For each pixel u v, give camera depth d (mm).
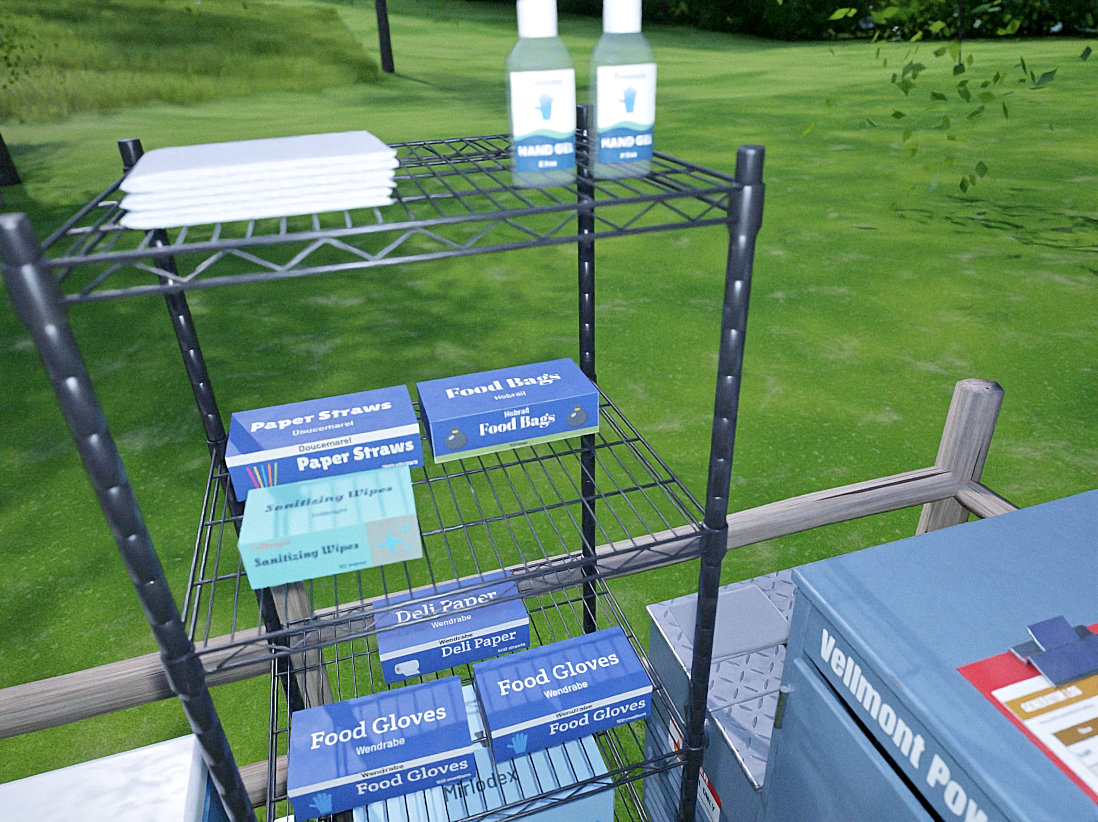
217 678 1385
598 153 662
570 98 622
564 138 634
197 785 1088
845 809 848
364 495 793
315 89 21425
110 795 1071
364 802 936
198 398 997
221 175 566
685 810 1064
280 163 576
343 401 985
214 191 568
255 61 23239
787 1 43146
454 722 969
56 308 512
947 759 691
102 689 1326
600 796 1128
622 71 629
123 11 28836
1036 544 898
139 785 1084
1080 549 887
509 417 958
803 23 45784
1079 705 686
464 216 569
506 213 577
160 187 552
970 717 685
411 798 1126
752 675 1273
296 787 895
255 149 649
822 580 857
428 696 1009
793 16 42102
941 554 889
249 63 22502
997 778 630
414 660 1105
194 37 24891
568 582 784
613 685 1013
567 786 951
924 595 828
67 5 30386
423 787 951
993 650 754
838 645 831
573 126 636
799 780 942
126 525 599
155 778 1093
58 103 17193
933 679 725
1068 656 729
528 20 591
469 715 1257
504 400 969
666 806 1542
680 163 747
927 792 727
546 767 1164
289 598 1357
